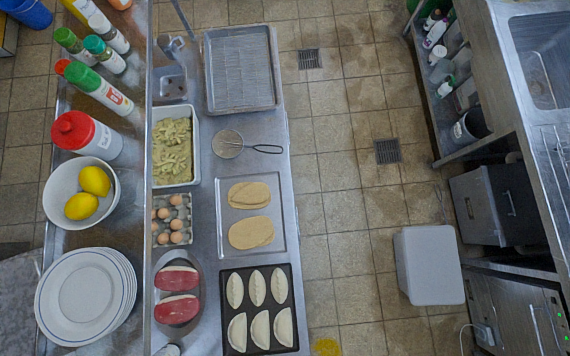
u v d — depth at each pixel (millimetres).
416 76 2201
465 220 1837
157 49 1276
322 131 2111
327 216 1972
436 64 2010
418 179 2023
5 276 981
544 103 1528
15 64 2266
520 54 1595
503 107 1319
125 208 688
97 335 576
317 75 2213
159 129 1115
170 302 1014
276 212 1106
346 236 1941
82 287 608
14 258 1083
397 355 1777
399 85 2186
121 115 737
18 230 1976
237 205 1107
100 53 683
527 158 1183
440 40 2033
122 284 598
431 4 2147
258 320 1001
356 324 1819
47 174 2063
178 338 998
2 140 2125
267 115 1199
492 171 1624
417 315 1827
